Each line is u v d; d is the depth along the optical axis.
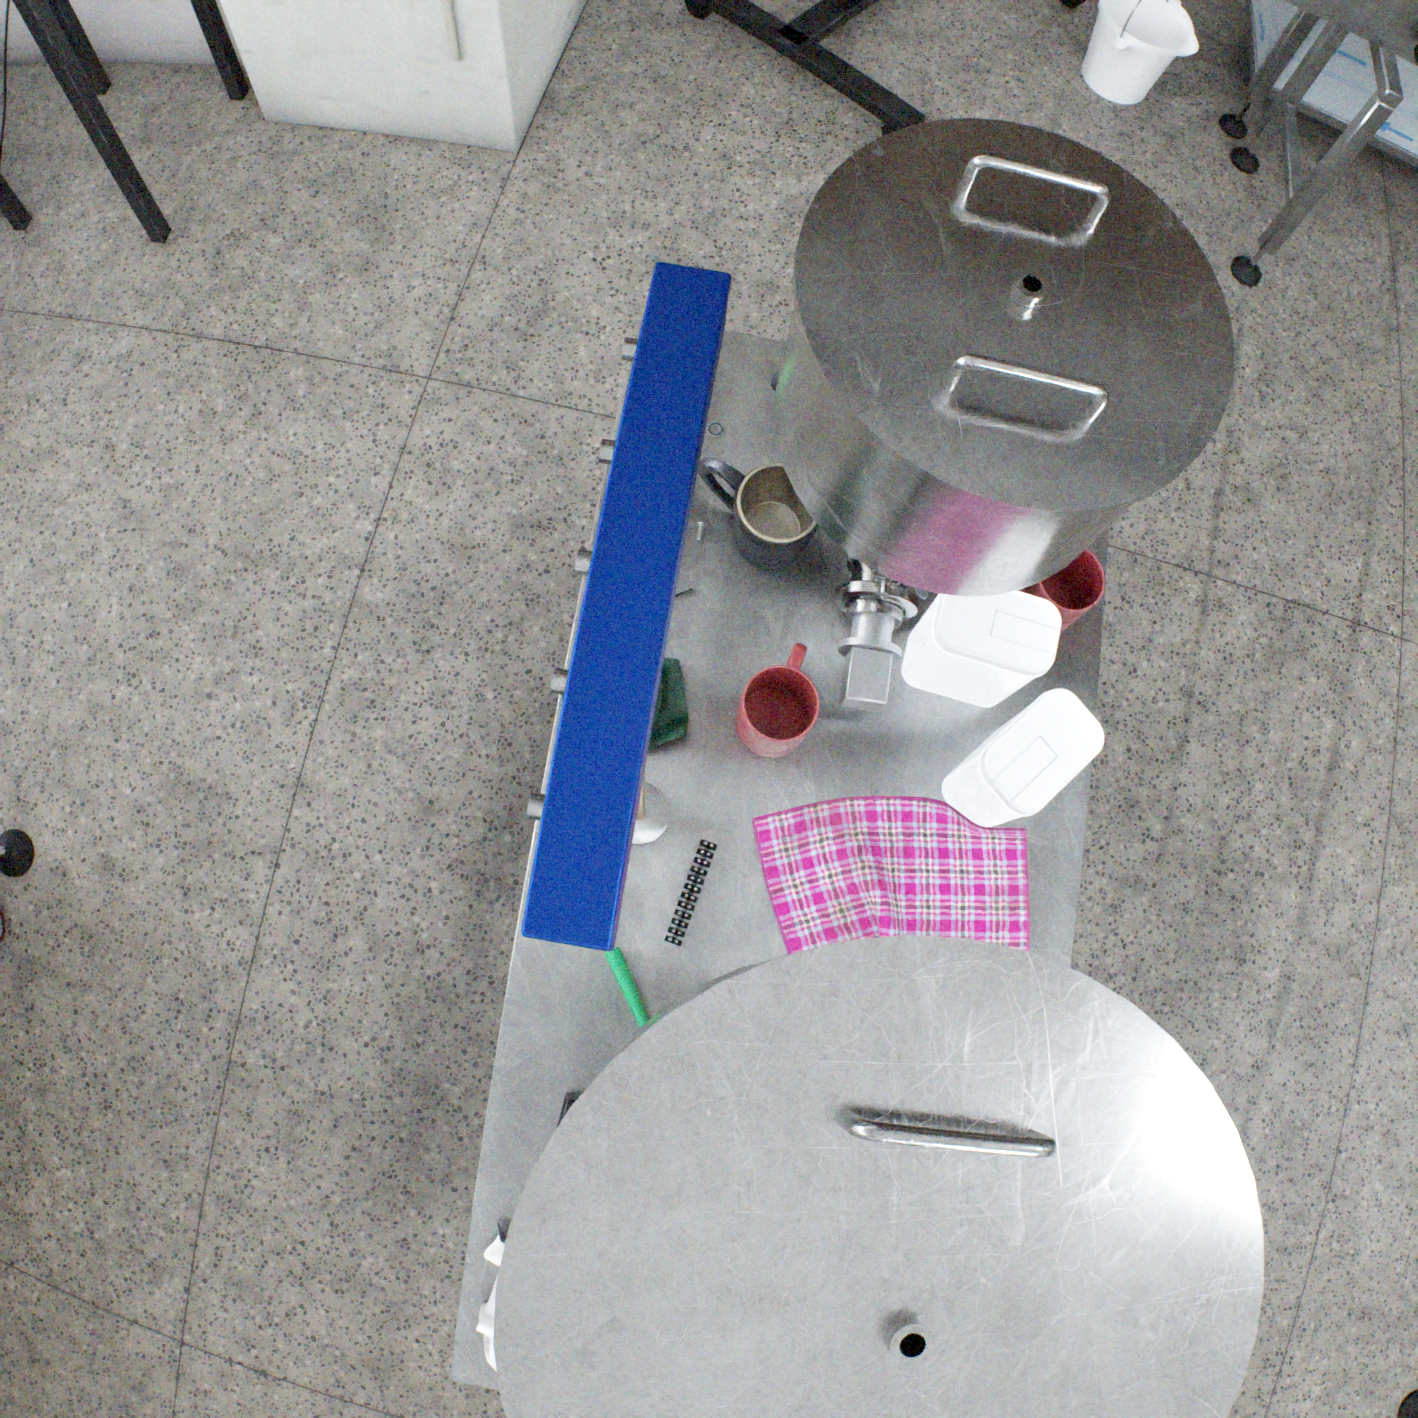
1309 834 2.064
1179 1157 0.568
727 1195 0.547
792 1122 0.557
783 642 1.299
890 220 0.762
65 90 1.594
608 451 0.559
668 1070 0.558
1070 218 0.778
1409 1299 1.881
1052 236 0.773
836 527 0.907
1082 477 0.732
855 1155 0.556
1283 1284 1.875
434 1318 1.751
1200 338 0.766
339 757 1.938
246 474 2.030
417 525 2.037
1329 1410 1.821
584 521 2.065
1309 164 2.437
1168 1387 0.540
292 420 2.060
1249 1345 0.547
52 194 2.131
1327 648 2.150
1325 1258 1.891
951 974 0.580
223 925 1.859
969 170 0.752
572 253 2.182
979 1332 0.541
